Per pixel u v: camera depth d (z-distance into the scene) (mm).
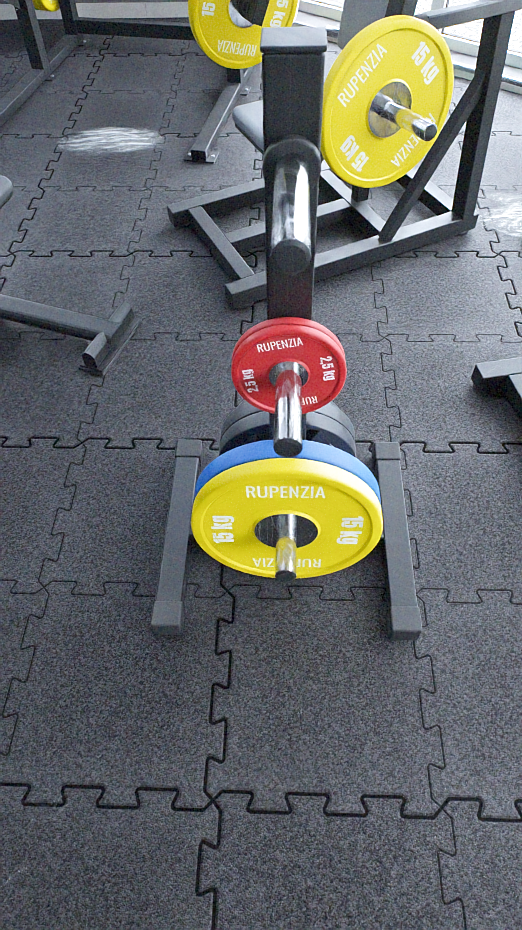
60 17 4200
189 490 1823
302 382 1161
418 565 1728
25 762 1449
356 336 2285
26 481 1927
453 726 1476
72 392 2147
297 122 852
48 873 1319
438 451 1963
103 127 3280
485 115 2234
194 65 3717
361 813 1373
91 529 1820
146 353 2255
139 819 1375
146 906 1281
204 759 1445
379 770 1423
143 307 2407
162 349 2265
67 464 1963
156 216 2776
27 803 1398
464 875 1301
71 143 3185
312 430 1516
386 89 1795
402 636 1576
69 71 3704
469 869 1307
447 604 1659
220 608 1665
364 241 2494
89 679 1560
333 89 1726
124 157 3090
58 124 3311
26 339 2313
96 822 1373
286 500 1398
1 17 4211
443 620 1632
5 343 2302
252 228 2571
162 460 1964
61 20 4188
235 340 2286
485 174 2926
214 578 1718
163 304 2415
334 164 1882
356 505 1403
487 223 2691
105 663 1583
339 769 1426
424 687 1531
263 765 1435
